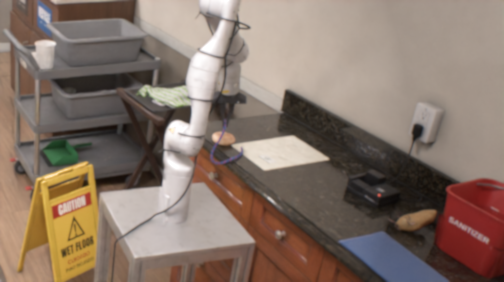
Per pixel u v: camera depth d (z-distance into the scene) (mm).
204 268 2431
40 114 3473
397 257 1627
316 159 2167
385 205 1876
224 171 2215
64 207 2636
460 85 1800
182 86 3140
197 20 3191
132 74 4044
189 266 2243
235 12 1681
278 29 2577
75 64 3291
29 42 4359
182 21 3341
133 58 3399
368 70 2134
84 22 3563
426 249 1669
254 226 2072
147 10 3731
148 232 1847
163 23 3553
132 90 3043
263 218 2028
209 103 1755
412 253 1650
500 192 1659
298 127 2428
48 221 2587
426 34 1893
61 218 2631
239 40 1889
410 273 1563
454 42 1804
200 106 1740
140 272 1763
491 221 1502
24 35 4465
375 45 2092
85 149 3780
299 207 1860
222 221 1914
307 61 2429
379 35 2071
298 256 1868
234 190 2179
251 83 2791
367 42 2125
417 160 1962
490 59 1702
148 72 3812
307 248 1831
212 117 3155
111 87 3786
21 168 3814
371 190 1886
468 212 1560
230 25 1688
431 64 1888
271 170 2081
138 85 3507
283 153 2205
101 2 3787
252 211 2074
